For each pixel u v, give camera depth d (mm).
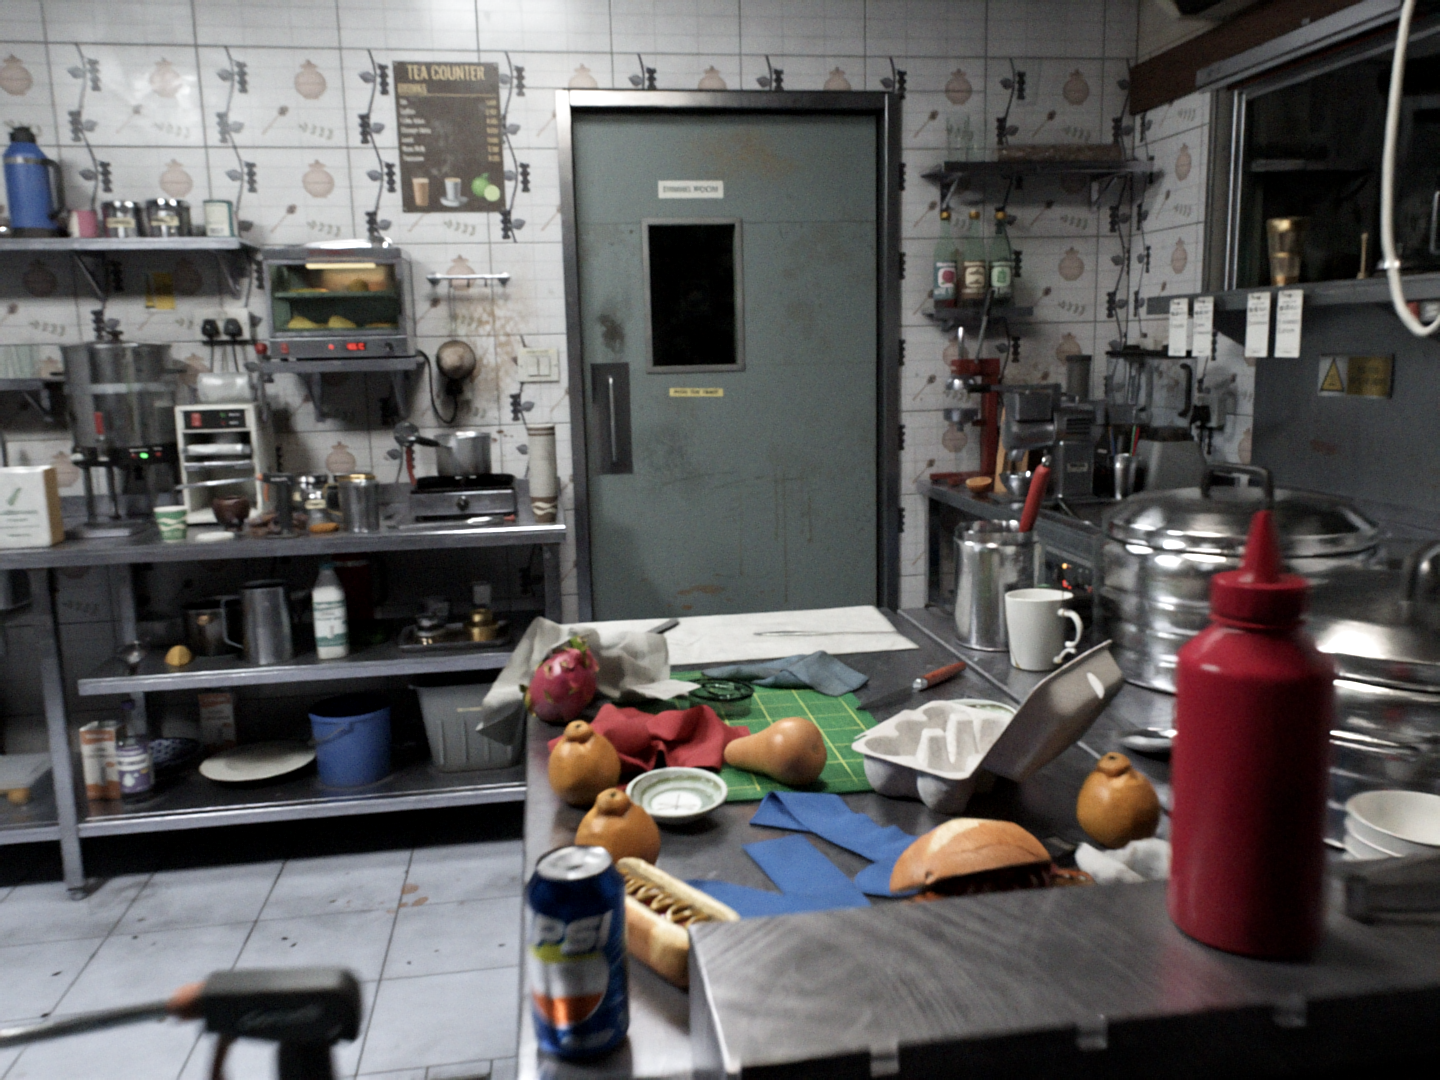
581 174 3478
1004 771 1029
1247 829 567
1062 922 619
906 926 618
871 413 3733
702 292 5546
